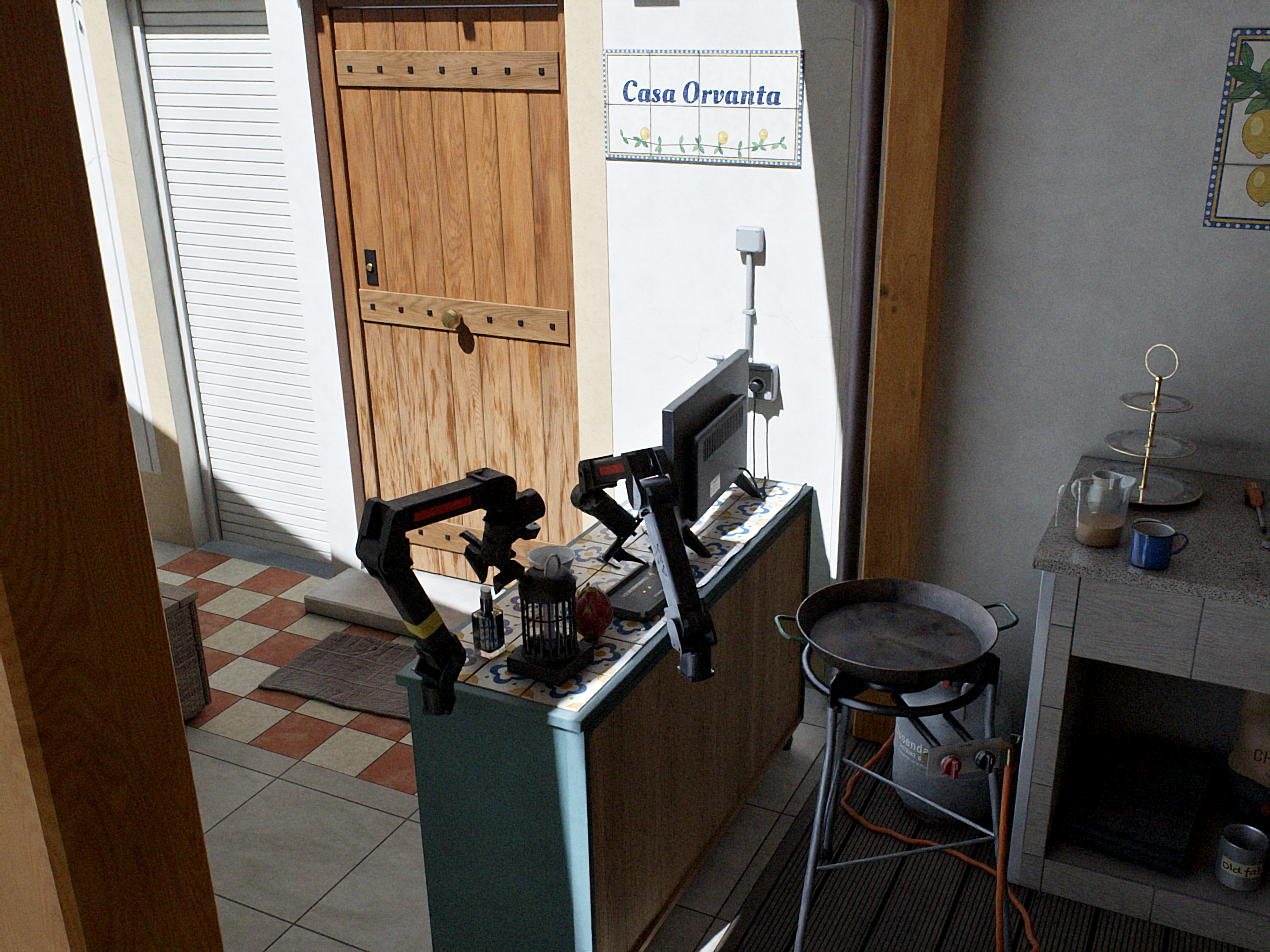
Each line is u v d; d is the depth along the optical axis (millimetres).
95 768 931
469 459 4333
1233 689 3221
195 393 4834
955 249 3272
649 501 2394
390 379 4368
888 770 3521
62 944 949
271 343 4594
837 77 3255
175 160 4498
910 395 3232
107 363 884
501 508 2255
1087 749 3426
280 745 3678
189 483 4936
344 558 4668
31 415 835
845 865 2630
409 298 4198
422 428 4379
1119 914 2956
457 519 4451
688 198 3557
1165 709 3320
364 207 4164
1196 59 2879
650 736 2616
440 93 3886
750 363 3528
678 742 2769
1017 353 3292
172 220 4600
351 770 3553
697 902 3016
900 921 2945
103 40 4318
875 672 2432
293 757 3619
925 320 3147
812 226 3423
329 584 4533
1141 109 2965
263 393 4700
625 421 3908
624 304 3767
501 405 4192
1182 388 3139
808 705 3846
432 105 3913
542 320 3992
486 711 2385
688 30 3389
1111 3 2917
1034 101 3064
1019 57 3045
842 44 3221
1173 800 3069
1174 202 3002
